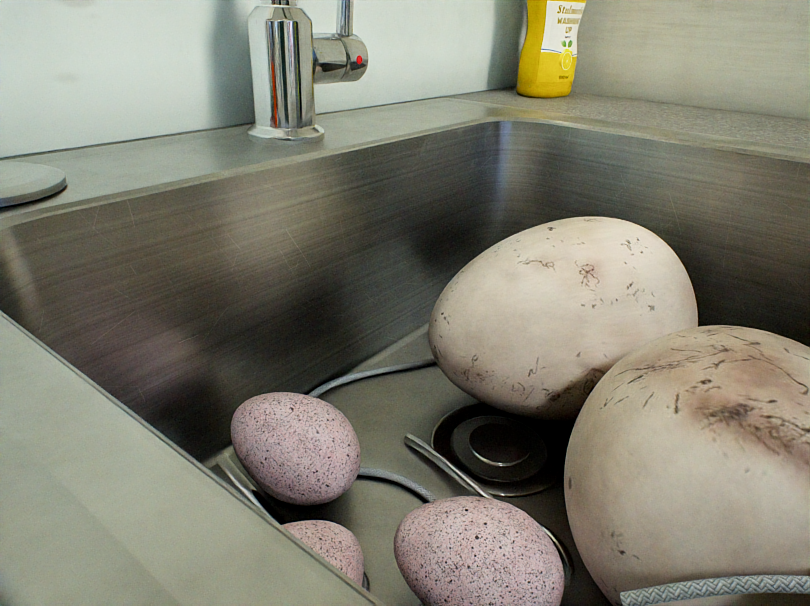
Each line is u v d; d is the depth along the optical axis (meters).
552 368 0.339
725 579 0.186
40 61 0.333
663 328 0.337
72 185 0.283
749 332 0.253
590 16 0.707
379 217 0.433
